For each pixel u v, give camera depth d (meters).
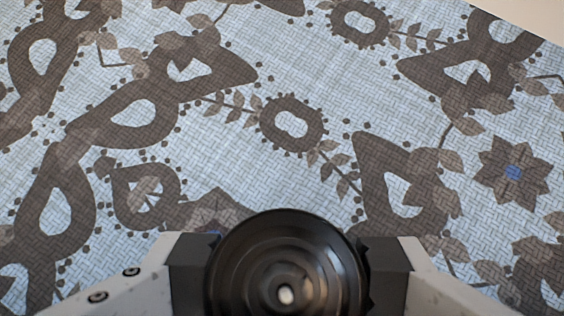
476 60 0.145
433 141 0.135
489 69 0.143
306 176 0.132
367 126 0.137
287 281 0.073
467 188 0.130
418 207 0.128
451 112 0.138
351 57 0.146
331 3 0.154
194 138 0.137
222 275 0.075
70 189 0.132
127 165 0.134
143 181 0.132
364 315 0.073
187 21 0.153
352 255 0.076
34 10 0.155
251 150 0.135
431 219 0.127
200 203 0.130
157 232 0.127
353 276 0.075
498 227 0.125
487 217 0.127
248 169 0.133
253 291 0.073
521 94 0.140
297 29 0.150
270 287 0.073
